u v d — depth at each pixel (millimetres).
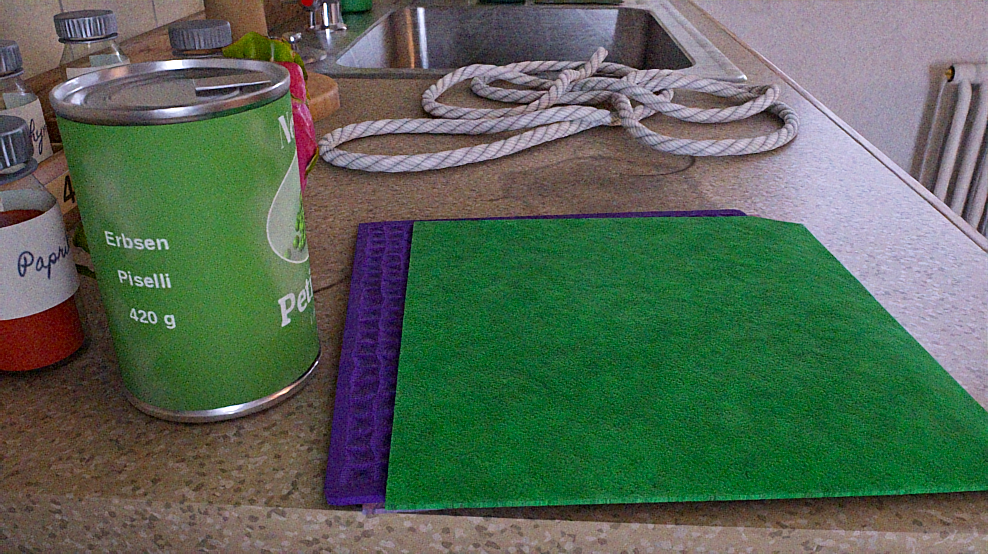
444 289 344
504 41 1173
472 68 693
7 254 273
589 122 584
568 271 359
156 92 255
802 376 284
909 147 1817
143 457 257
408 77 743
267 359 272
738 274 357
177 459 256
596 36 1161
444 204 456
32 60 547
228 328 258
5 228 270
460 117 605
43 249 283
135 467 252
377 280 356
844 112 1790
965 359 307
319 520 238
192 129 227
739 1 1696
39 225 280
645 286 347
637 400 273
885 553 229
